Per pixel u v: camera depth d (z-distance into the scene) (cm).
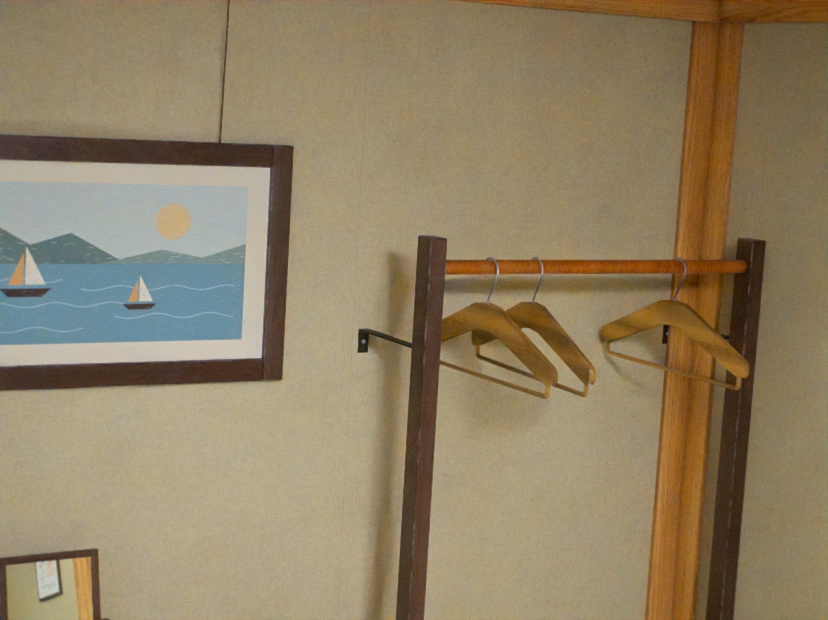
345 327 293.5
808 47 301.9
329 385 293.7
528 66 303.7
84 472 274.3
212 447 284.6
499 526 315.5
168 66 271.0
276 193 281.0
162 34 269.7
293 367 289.8
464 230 302.3
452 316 288.7
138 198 270.5
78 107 264.9
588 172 313.4
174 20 270.4
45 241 264.2
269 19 278.2
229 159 276.1
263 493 290.6
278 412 289.7
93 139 264.6
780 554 310.4
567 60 307.5
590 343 319.4
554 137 308.6
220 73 275.5
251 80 278.3
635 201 319.5
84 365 269.3
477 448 310.5
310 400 292.3
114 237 269.6
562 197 311.4
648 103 317.6
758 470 315.4
